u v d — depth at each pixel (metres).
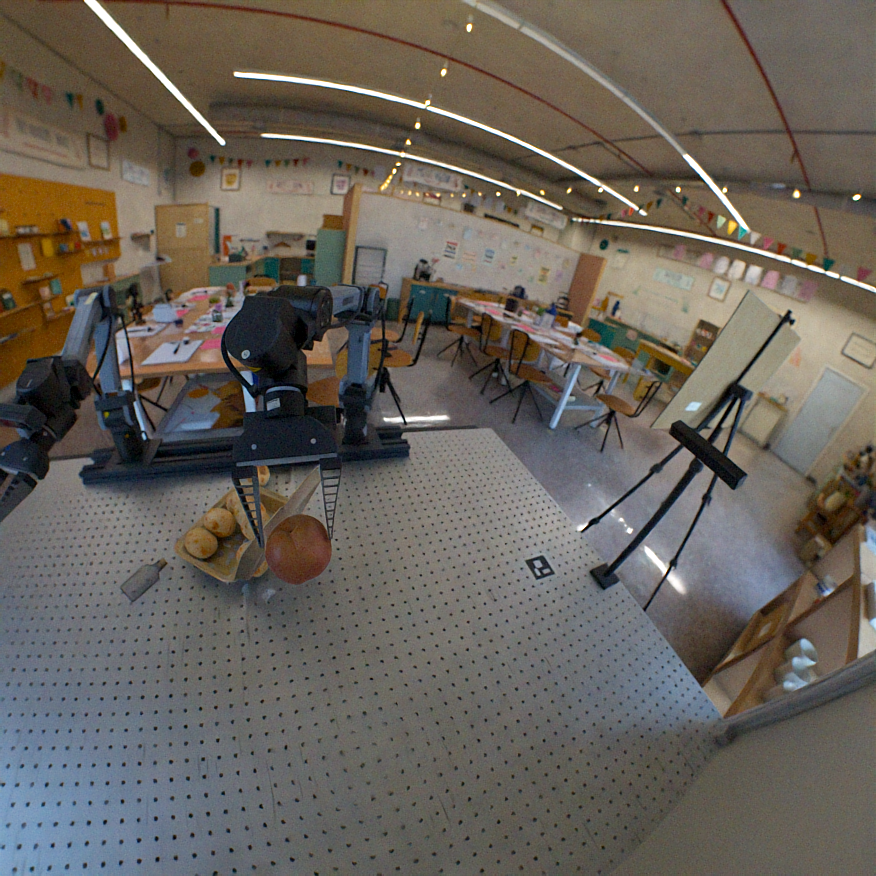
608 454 2.743
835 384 3.265
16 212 1.221
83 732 0.216
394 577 0.596
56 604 0.330
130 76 1.569
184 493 0.633
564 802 0.292
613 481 2.378
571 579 0.660
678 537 1.932
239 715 0.328
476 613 0.560
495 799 0.297
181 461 0.660
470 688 0.439
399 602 0.553
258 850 0.192
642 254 6.687
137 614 0.388
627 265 7.201
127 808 0.172
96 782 0.177
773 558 1.881
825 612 0.593
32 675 0.229
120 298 3.191
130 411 0.563
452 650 0.492
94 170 2.061
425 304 5.205
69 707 0.228
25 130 0.974
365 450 0.839
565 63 1.655
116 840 0.138
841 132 0.839
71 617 0.328
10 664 0.220
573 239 7.902
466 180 6.592
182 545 0.495
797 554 1.974
